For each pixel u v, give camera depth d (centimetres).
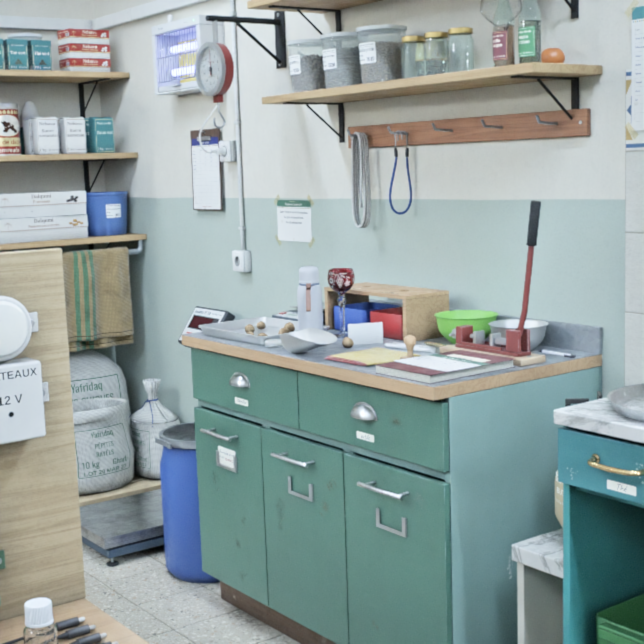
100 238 472.7
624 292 279.4
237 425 330.5
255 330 348.0
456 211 325.9
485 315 315.5
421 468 266.3
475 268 322.1
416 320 315.9
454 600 262.8
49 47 464.3
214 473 345.2
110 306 478.9
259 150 406.6
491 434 264.9
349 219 367.8
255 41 381.2
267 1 339.7
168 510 377.4
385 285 341.9
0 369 129.6
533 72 262.3
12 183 488.3
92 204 479.4
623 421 212.5
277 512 317.8
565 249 293.6
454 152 323.7
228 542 343.0
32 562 138.8
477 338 288.2
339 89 322.2
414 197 340.2
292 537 312.9
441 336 322.3
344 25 358.3
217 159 427.7
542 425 275.5
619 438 232.9
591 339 287.6
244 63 408.3
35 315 135.6
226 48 368.0
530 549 257.8
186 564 375.5
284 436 310.3
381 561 280.3
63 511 140.7
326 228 378.7
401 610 275.9
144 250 490.2
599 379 287.1
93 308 472.5
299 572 312.0
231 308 435.5
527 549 258.0
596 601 236.4
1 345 129.7
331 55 332.9
